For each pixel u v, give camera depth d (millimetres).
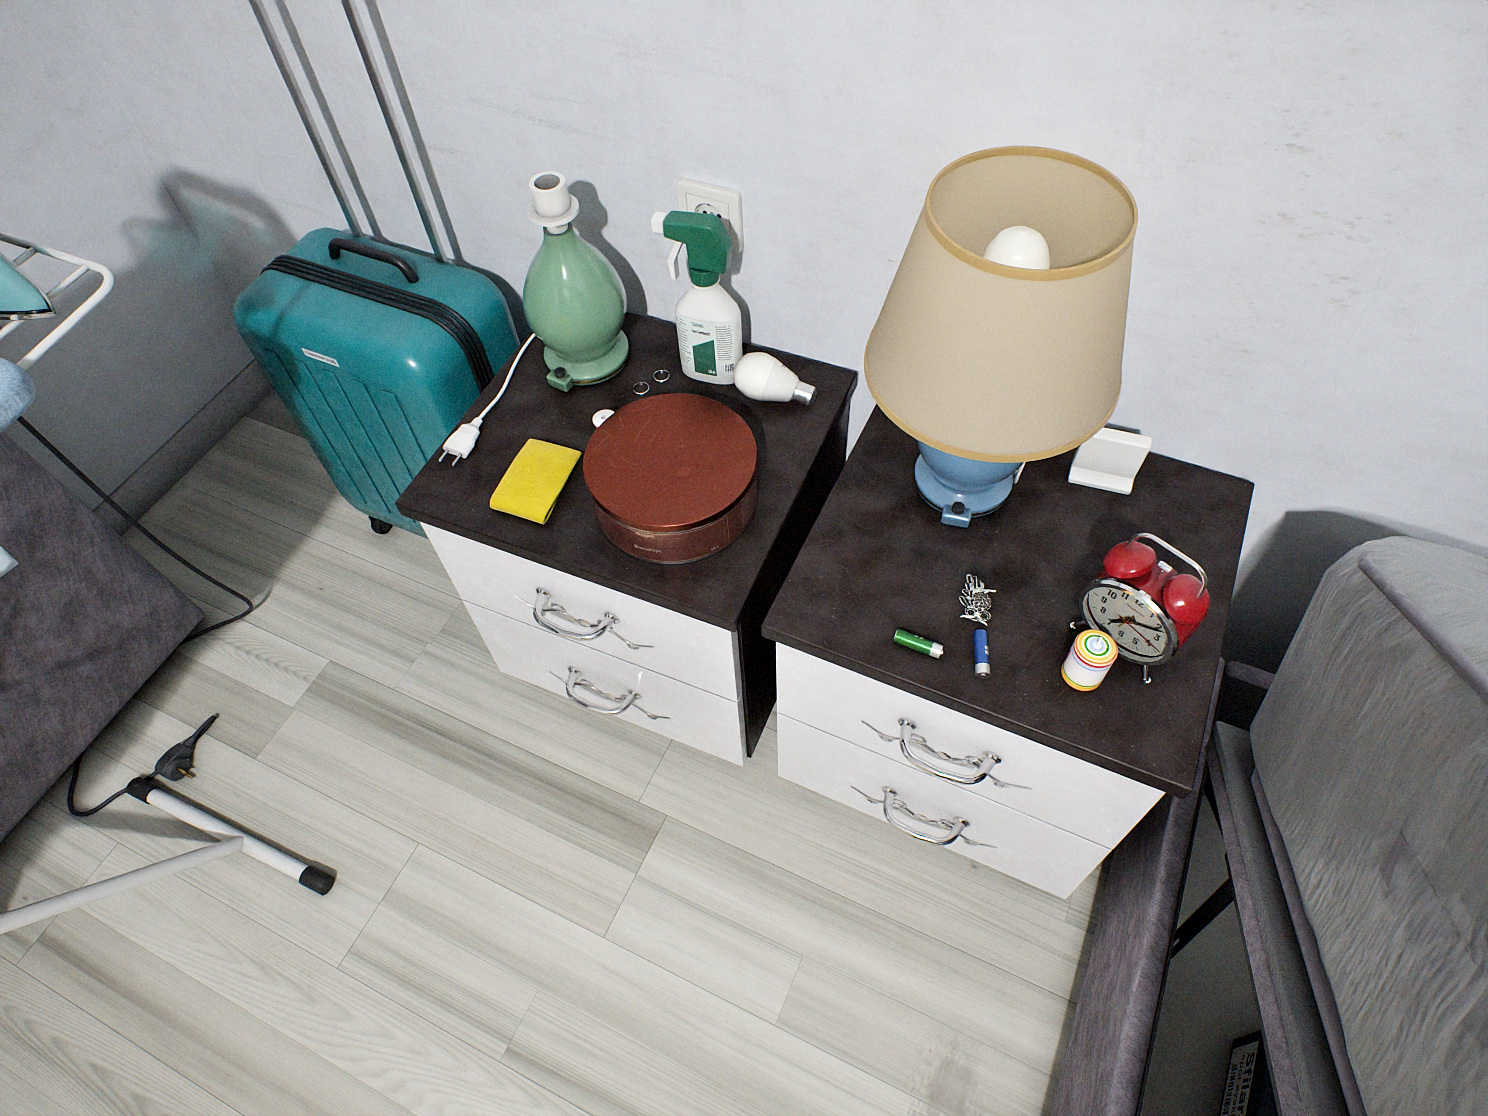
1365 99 746
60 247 1491
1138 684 922
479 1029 1241
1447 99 722
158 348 1705
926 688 930
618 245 1241
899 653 953
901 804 1219
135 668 1504
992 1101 1168
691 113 1032
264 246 1622
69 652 1405
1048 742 905
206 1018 1263
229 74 1317
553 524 1068
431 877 1359
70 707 1425
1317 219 831
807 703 1105
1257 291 906
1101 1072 960
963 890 1316
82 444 1633
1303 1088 547
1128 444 1005
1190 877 1251
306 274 1304
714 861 1355
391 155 1299
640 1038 1226
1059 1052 1196
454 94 1162
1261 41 746
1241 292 914
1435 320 854
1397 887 540
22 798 1393
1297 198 825
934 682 932
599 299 1098
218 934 1326
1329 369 936
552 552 1045
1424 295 841
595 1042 1226
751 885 1333
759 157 1038
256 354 1356
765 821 1385
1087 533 1028
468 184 1276
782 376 1129
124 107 1487
